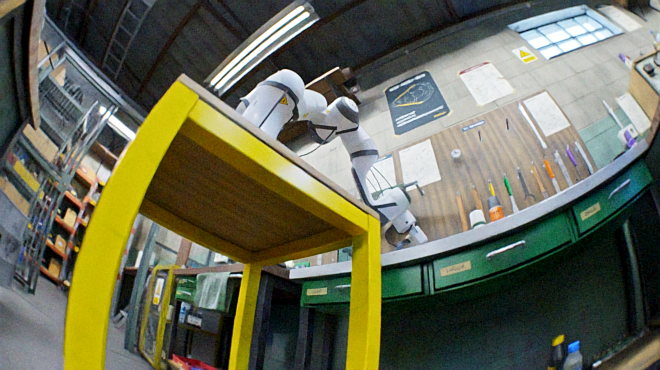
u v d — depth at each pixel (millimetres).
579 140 673
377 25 2281
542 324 489
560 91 853
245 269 658
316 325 1186
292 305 1317
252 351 718
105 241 135
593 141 603
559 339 286
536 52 1073
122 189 164
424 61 1841
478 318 723
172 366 925
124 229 154
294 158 357
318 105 842
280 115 617
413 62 1933
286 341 1223
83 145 1379
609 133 507
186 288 1215
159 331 1107
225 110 292
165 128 219
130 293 2656
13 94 163
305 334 754
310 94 809
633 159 193
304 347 721
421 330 856
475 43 1547
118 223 151
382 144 1647
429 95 1597
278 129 625
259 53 1954
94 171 2742
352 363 300
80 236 2225
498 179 973
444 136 1324
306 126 2262
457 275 559
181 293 1224
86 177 2279
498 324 643
